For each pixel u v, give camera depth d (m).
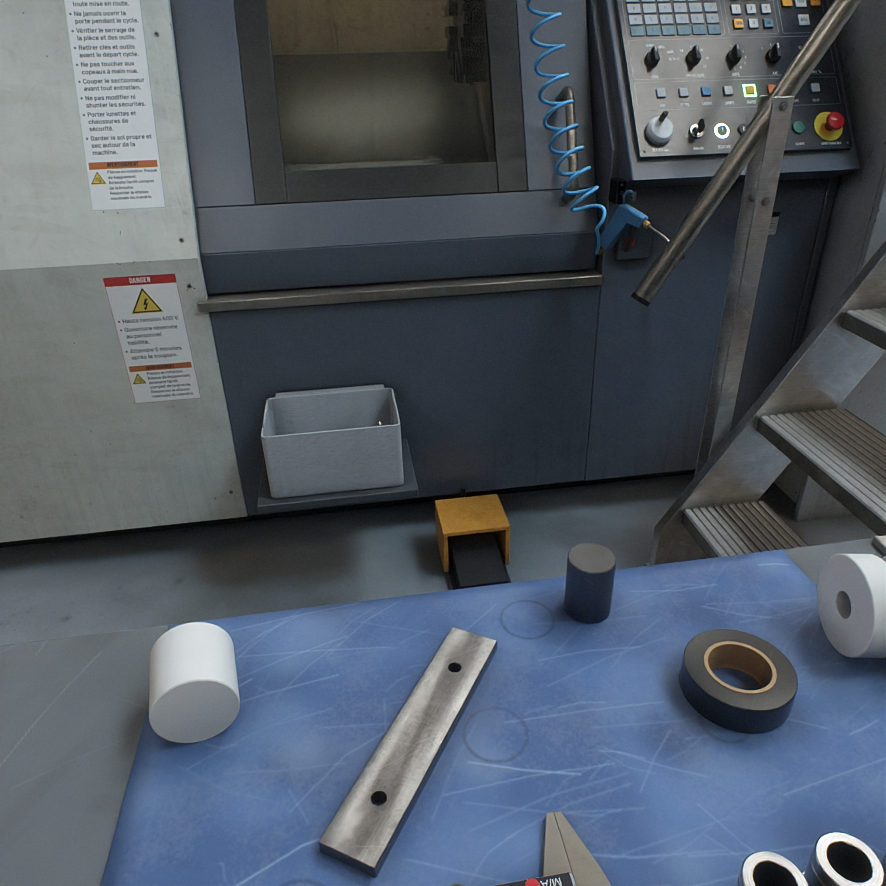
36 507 1.759
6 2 1.437
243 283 1.609
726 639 0.414
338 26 2.275
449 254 1.652
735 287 1.490
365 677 0.419
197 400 1.693
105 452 1.719
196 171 1.545
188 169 1.524
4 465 1.694
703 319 1.803
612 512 2.055
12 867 0.327
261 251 1.582
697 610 0.463
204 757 0.374
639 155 1.525
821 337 1.497
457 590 0.485
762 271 1.765
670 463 2.003
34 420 1.653
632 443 1.950
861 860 0.285
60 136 1.476
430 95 2.299
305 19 2.252
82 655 0.442
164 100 1.496
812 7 1.620
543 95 1.630
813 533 1.947
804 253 1.760
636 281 1.725
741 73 1.577
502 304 1.699
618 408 1.889
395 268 1.647
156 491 1.790
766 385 1.929
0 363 1.579
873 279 1.450
